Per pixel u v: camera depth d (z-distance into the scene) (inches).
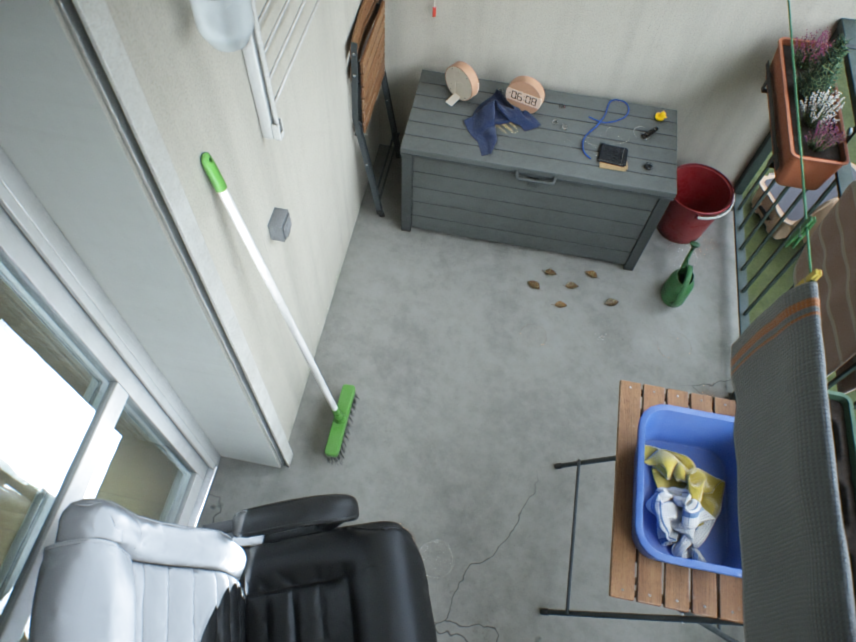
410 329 111.46
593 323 113.33
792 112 89.20
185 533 65.07
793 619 34.43
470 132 104.78
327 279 107.50
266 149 68.25
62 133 41.95
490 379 107.48
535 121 105.71
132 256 53.55
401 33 109.13
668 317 114.46
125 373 67.76
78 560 50.24
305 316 97.48
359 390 105.70
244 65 58.79
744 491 42.40
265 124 64.75
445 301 114.40
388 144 131.41
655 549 61.24
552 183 101.29
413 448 101.34
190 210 50.33
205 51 50.95
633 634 89.71
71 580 49.36
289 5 67.23
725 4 94.97
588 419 104.70
